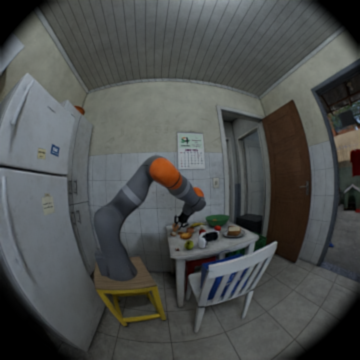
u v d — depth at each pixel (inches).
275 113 53.59
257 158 111.05
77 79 37.19
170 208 56.37
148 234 53.94
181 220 40.10
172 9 13.17
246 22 14.04
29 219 6.94
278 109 50.10
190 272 37.79
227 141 119.47
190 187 32.78
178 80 61.80
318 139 29.00
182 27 23.58
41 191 12.06
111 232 20.71
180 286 27.36
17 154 5.19
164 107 59.87
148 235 53.90
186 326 15.11
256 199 107.59
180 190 30.55
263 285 27.57
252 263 15.02
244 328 8.84
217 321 15.76
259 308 15.27
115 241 21.15
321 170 28.90
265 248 15.87
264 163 77.46
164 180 25.41
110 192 53.18
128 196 23.89
